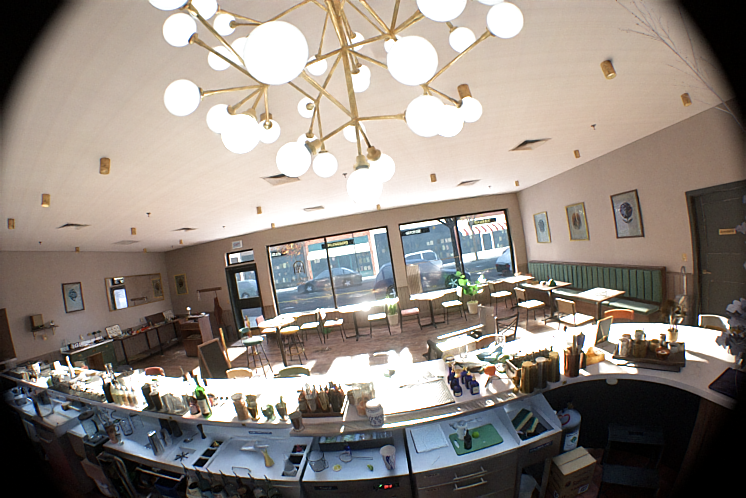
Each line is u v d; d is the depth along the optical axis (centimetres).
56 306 326.6
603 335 141.1
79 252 406.6
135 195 238.7
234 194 339.9
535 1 82.9
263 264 723.3
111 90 89.7
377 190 60.9
